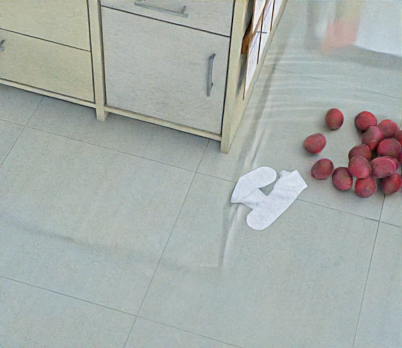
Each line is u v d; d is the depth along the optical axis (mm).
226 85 2797
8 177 2896
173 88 2855
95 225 2785
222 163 2981
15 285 2627
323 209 2872
